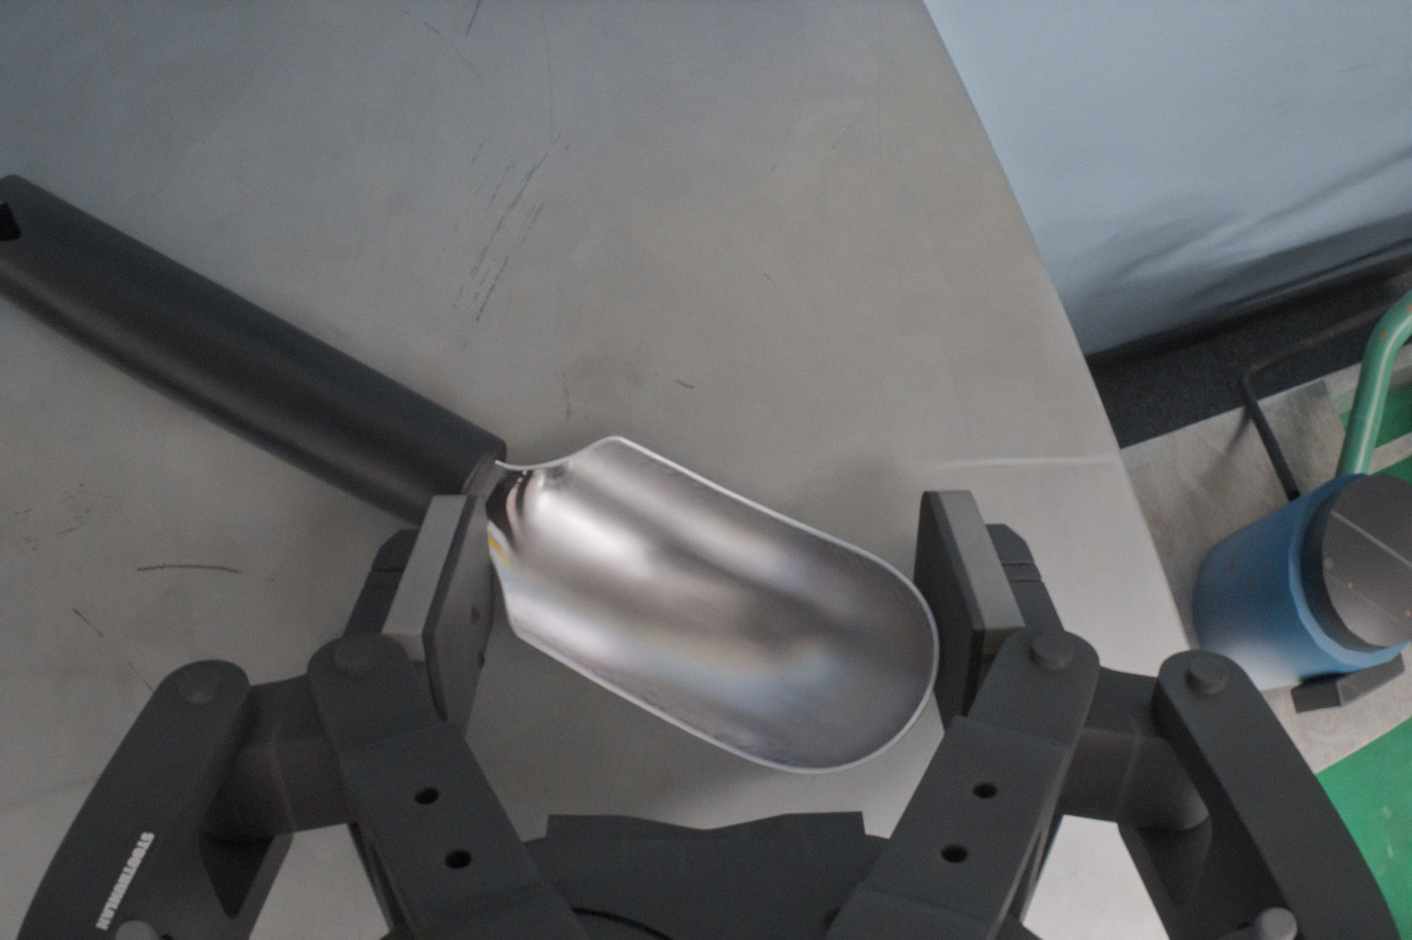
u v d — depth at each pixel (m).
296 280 0.203
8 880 0.175
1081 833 0.175
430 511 0.163
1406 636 0.557
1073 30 0.480
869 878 0.095
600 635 0.178
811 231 0.202
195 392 0.182
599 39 0.214
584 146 0.208
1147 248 0.806
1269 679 0.689
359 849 0.129
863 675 0.172
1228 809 0.107
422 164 0.208
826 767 0.158
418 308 0.201
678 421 0.194
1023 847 0.097
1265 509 0.772
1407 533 0.572
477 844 0.098
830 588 0.179
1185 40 0.512
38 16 0.226
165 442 0.196
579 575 0.181
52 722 0.183
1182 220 0.769
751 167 0.206
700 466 0.192
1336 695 0.611
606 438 0.177
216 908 0.112
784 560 0.182
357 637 0.134
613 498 0.182
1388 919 0.087
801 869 0.104
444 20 0.217
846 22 0.213
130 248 0.190
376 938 0.173
